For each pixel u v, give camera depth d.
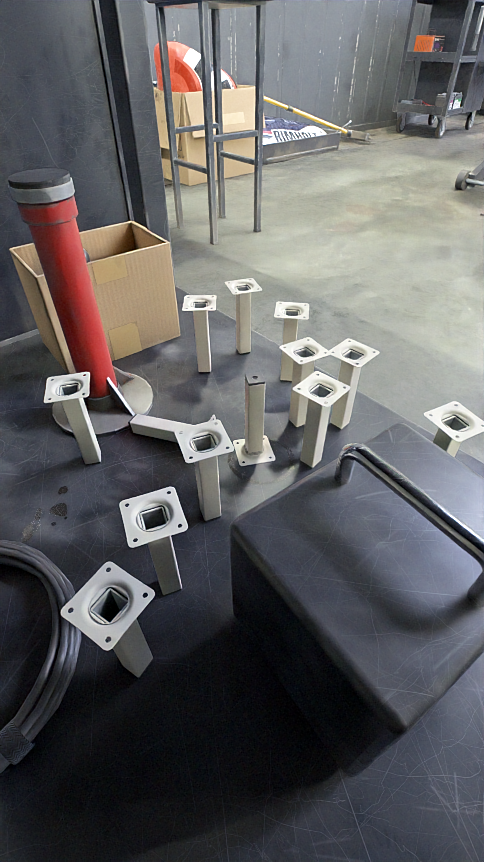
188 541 0.442
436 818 0.281
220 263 1.476
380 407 0.598
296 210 1.921
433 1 3.102
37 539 0.443
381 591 0.246
